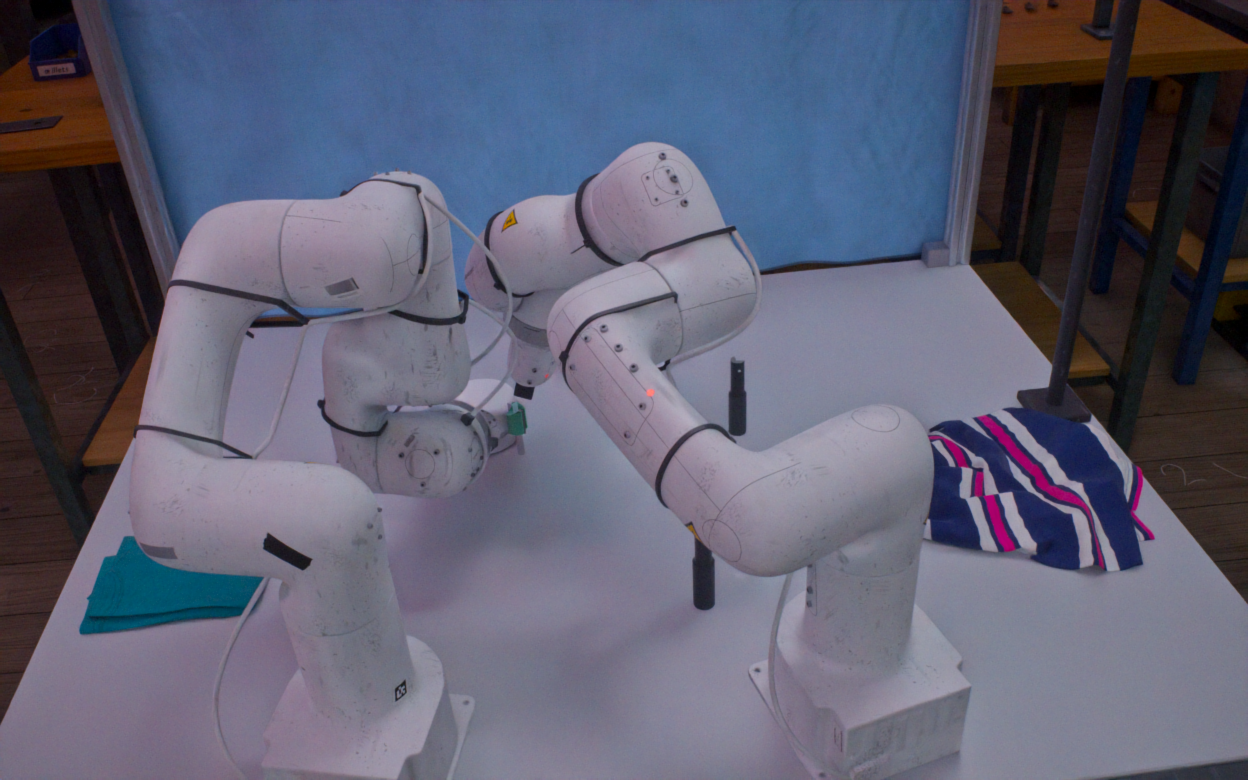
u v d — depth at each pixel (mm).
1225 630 921
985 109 1385
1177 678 882
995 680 893
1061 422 1133
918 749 815
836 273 1510
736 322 844
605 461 1179
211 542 708
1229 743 825
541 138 1397
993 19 1322
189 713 916
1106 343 2728
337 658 754
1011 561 1010
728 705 890
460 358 915
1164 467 2302
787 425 1214
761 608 980
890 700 789
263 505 702
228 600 1012
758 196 1464
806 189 1479
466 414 969
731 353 1350
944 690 793
